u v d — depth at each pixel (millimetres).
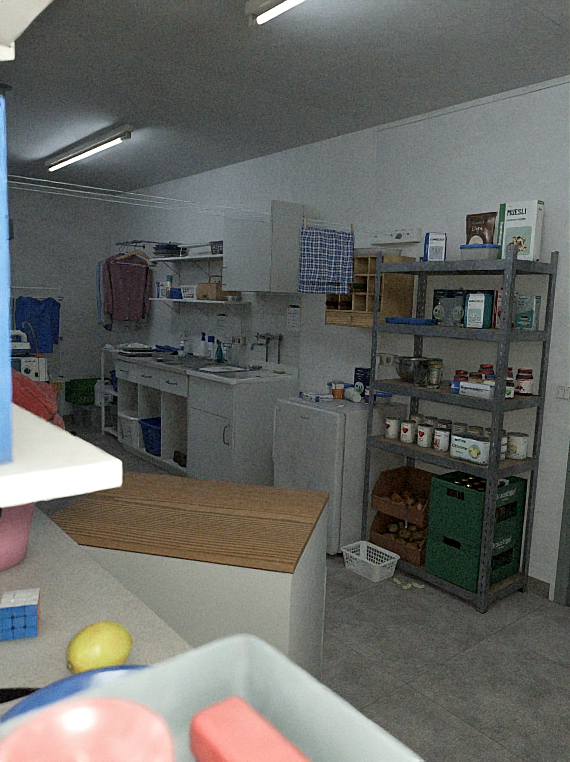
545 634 2715
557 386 2941
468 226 3098
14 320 6126
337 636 2640
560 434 2953
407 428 3279
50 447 453
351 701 2213
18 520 1186
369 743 278
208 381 4352
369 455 3389
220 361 5102
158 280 6058
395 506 3284
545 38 2449
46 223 6416
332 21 2366
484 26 2363
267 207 4150
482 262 2772
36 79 3131
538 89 2928
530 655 2547
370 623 2756
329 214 4111
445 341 3441
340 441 3306
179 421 5072
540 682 2365
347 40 2533
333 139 4041
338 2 2214
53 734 203
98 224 6766
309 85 3078
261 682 341
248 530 1745
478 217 3060
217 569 1554
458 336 2894
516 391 2993
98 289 5915
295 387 4458
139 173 5463
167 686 322
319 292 3511
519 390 2977
